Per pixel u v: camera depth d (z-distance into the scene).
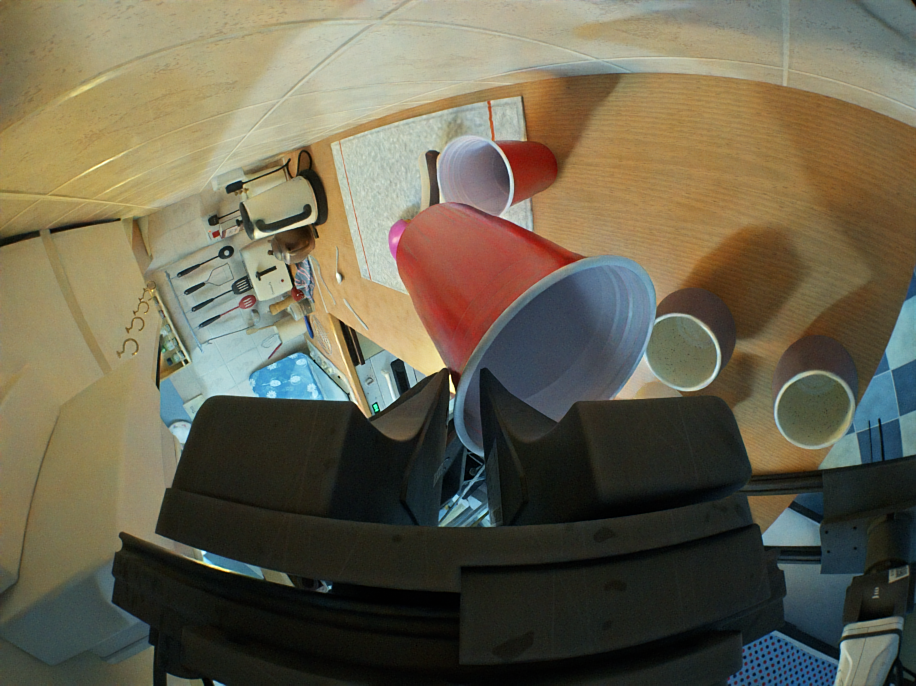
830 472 0.216
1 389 0.087
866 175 0.121
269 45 0.099
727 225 0.255
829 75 0.078
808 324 0.223
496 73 0.271
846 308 0.183
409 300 0.789
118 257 0.484
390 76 0.228
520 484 0.057
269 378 1.848
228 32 0.072
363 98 0.308
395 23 0.113
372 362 1.604
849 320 0.183
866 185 0.125
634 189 0.314
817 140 0.146
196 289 1.376
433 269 0.150
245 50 0.094
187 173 0.427
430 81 0.280
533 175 0.330
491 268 0.124
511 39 0.158
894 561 0.104
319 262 1.148
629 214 0.334
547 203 0.408
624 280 0.128
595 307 0.159
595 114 0.299
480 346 0.101
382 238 0.743
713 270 0.288
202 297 1.465
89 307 0.283
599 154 0.322
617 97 0.270
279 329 1.677
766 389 0.284
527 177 0.322
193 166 0.382
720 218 0.258
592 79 0.277
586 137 0.322
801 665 0.374
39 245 0.172
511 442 0.072
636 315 0.140
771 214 0.215
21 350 0.122
